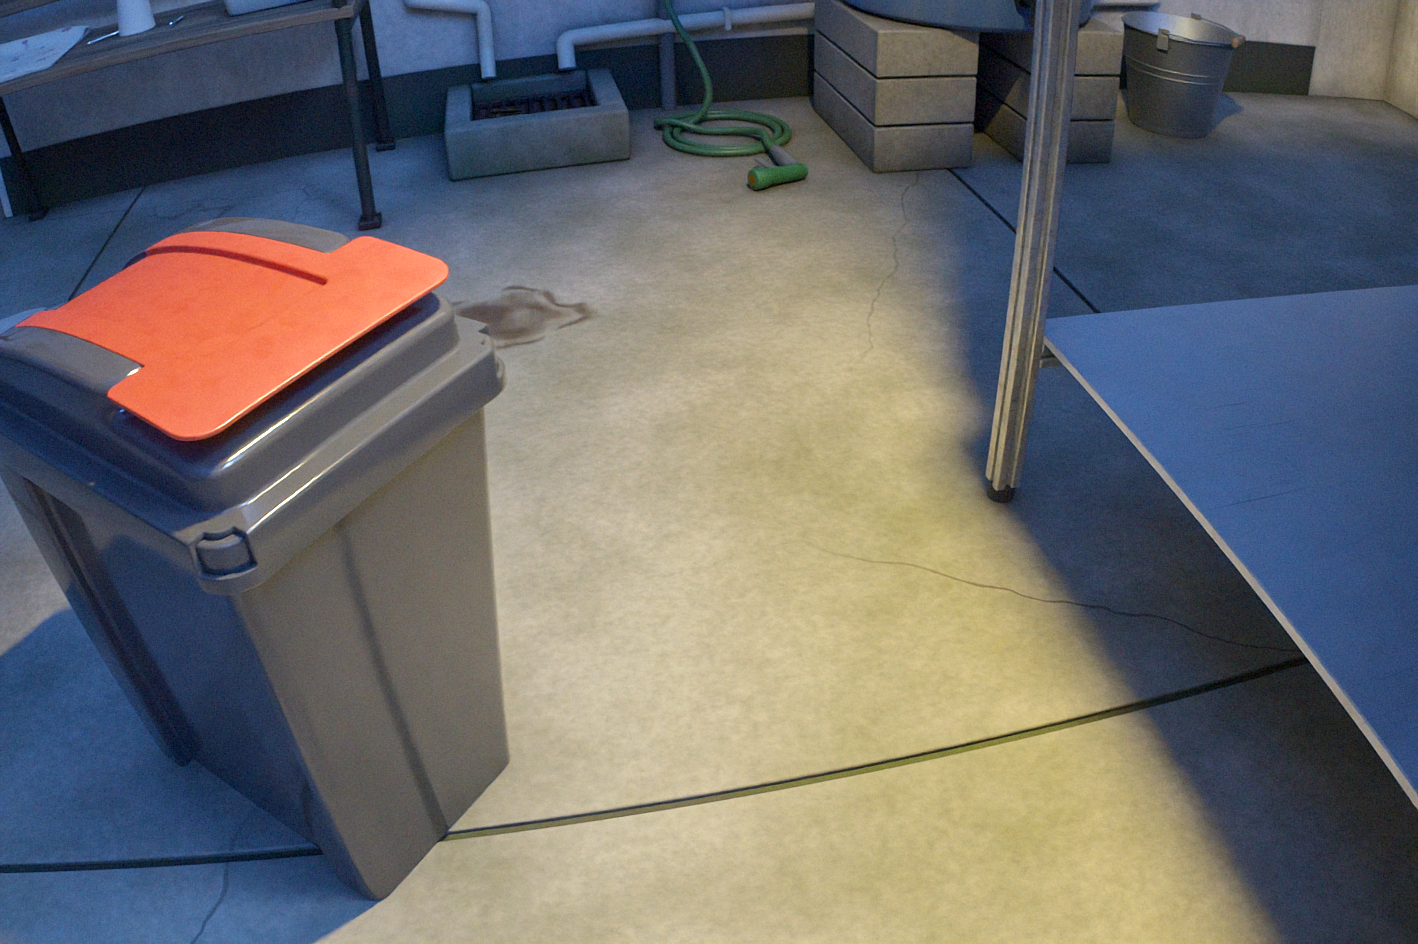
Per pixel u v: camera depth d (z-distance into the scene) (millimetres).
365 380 662
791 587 1193
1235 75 2756
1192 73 2281
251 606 624
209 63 2238
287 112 2353
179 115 2287
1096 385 1081
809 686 1076
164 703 929
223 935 836
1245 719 1005
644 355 1595
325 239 742
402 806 854
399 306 671
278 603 641
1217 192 2129
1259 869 861
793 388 1514
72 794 950
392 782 828
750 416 1460
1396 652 759
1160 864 879
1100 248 1881
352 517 680
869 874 896
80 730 1019
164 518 590
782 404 1482
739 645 1124
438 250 1922
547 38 2395
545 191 2128
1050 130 1022
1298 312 1215
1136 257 1853
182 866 892
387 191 2181
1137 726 1011
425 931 853
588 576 1214
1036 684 1064
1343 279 1808
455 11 2285
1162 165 2247
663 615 1162
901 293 1736
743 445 1408
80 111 2214
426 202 2115
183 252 772
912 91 2070
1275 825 898
